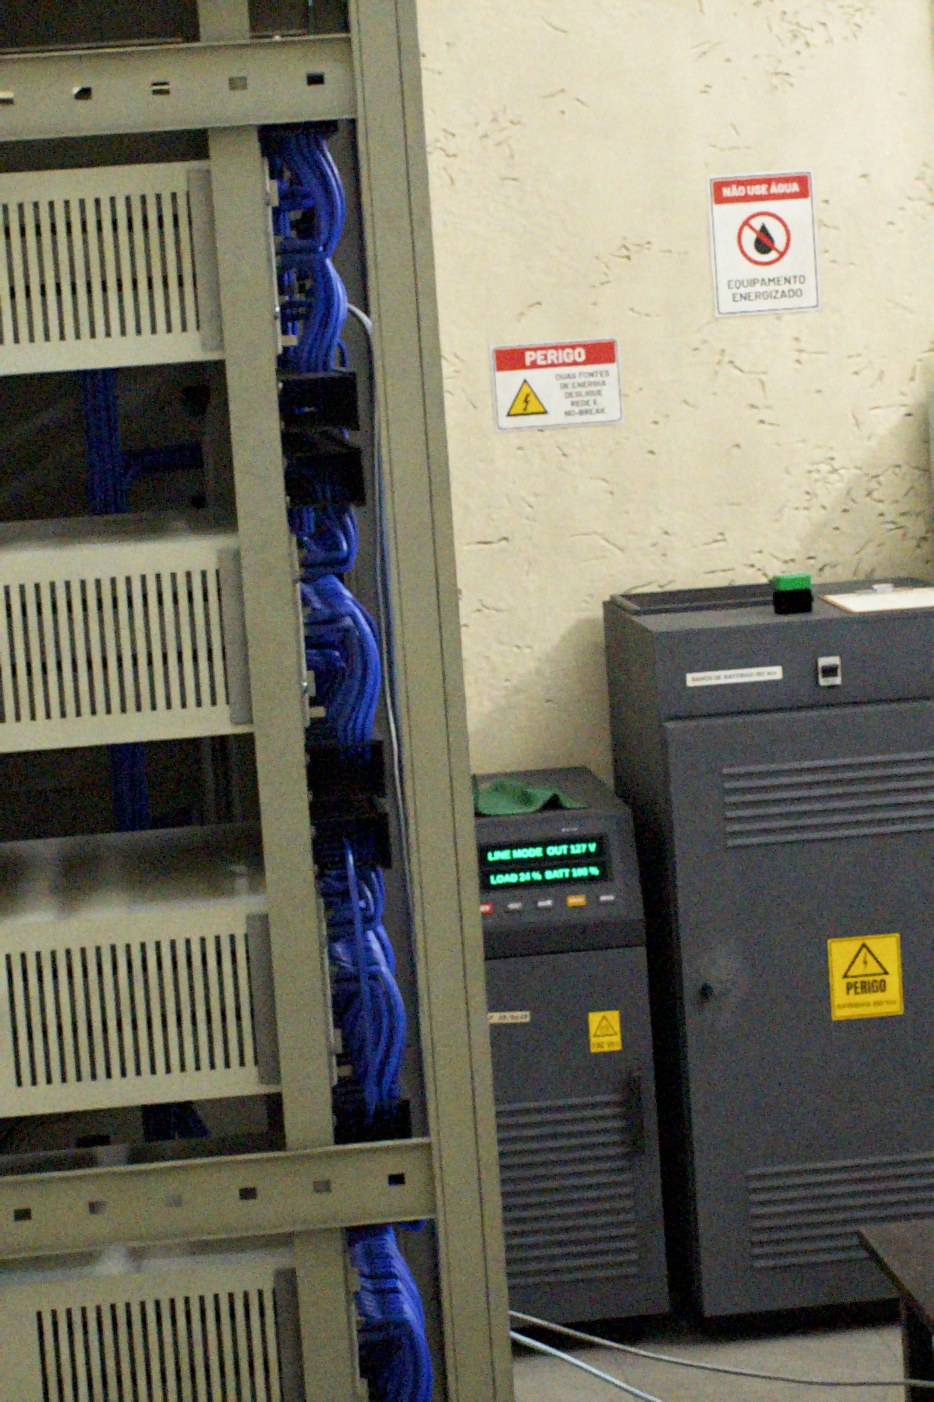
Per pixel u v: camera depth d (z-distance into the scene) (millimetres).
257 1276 2843
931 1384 3301
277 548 2743
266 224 2750
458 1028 2783
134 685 2799
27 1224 2779
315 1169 2797
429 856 2765
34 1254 2774
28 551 2791
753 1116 5833
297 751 2762
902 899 5817
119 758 3360
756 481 6456
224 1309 2844
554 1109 5832
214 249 2746
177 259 2765
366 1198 2804
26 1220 2778
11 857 3136
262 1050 2821
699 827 5769
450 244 6350
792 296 6422
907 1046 5846
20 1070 2824
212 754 3381
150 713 2784
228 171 2706
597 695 6470
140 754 3358
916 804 5802
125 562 2768
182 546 2771
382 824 2882
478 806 5964
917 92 6405
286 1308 2847
